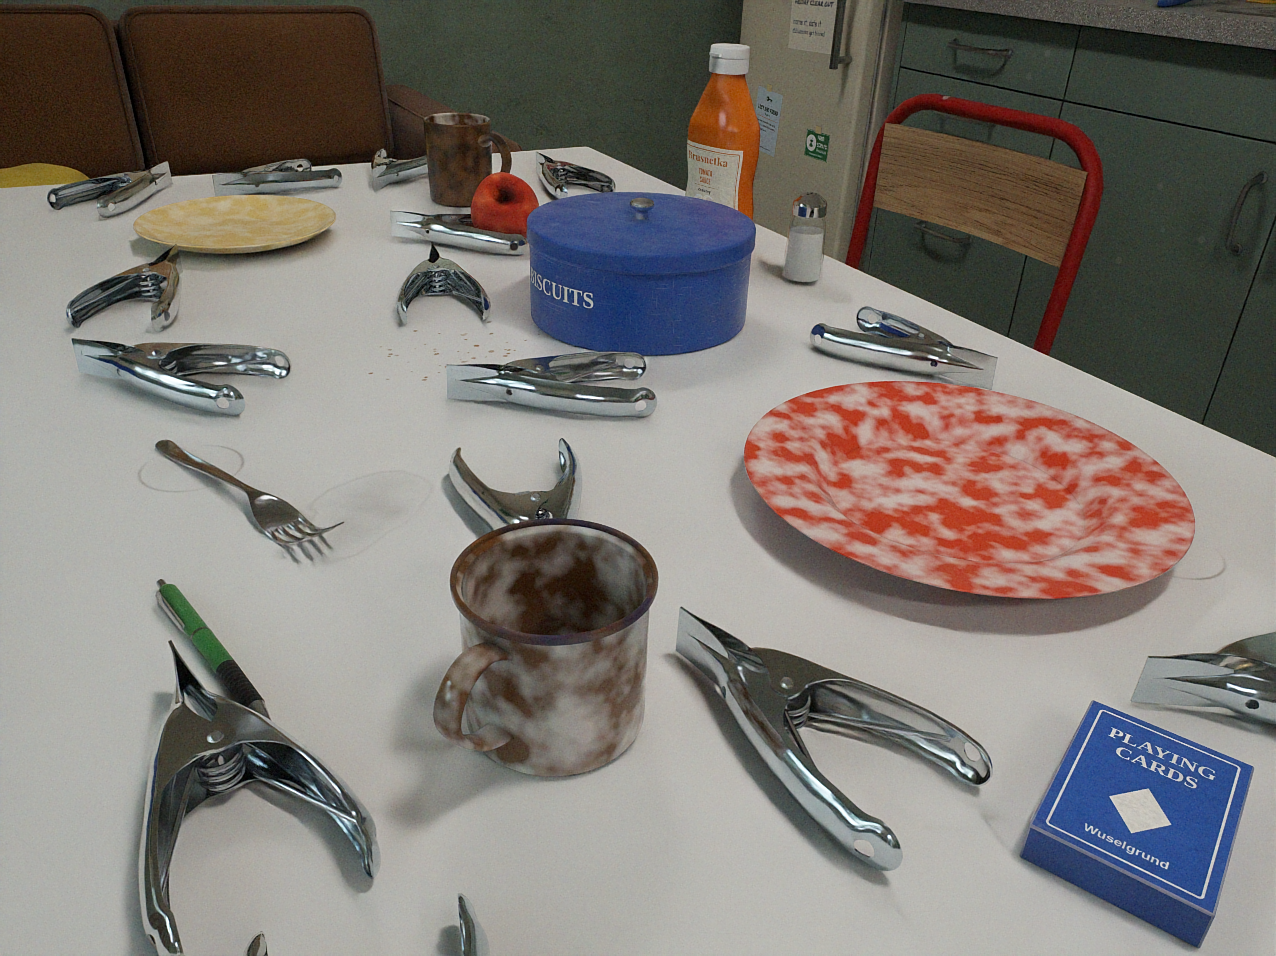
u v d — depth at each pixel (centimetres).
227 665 47.7
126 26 226.4
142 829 38.0
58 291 92.3
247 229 109.0
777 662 46.5
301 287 95.8
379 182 126.8
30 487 62.8
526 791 42.9
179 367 77.7
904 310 96.2
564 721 41.7
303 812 41.5
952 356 80.7
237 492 63.1
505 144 118.3
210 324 86.9
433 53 282.7
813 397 72.6
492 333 87.4
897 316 87.6
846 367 83.8
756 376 81.6
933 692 49.2
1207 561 60.3
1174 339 200.6
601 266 80.7
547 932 37.1
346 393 76.0
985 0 217.9
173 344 76.1
